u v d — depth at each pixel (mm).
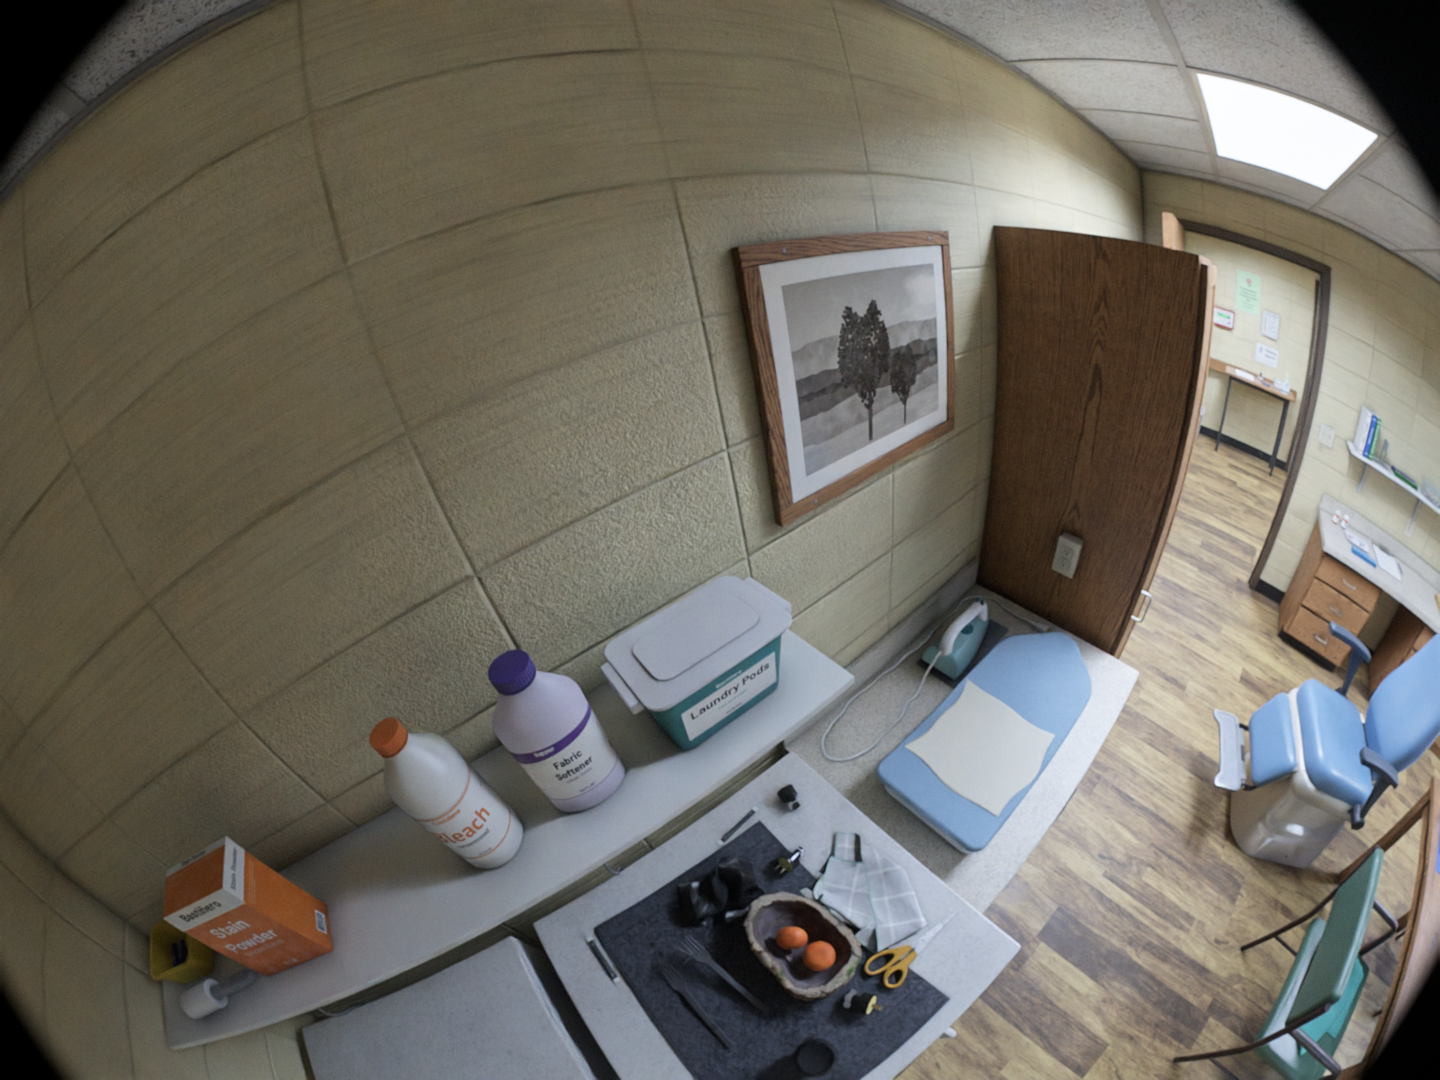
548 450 590
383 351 426
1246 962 677
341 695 539
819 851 871
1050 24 392
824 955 646
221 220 242
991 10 413
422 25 243
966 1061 944
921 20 521
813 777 1008
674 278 579
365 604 522
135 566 309
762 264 618
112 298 185
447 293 438
